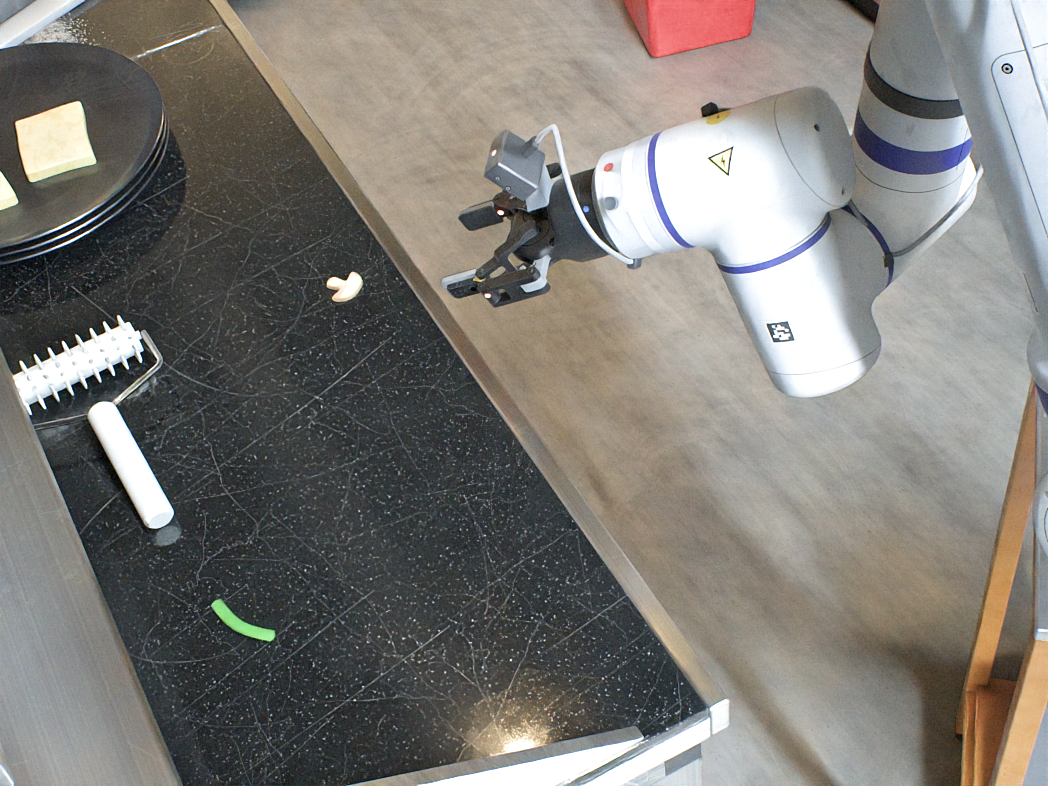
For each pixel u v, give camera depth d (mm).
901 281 2573
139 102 1645
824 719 2075
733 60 2996
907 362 2459
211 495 1332
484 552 1262
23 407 1160
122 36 1786
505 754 1079
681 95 2945
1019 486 1615
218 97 1692
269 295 1483
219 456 1359
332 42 3178
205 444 1370
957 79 966
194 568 1284
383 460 1336
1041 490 1107
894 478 2317
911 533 2251
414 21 3193
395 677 1195
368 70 3104
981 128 971
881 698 2086
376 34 3179
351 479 1326
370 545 1279
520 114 2962
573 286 2650
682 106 2924
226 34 1766
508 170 1284
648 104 2939
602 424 2447
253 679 1208
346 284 1475
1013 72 922
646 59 3028
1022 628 2130
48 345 1473
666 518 2316
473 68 3070
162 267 1525
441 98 3020
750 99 2915
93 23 1809
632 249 1297
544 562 1249
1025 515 1649
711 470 2364
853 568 2223
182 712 1196
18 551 1056
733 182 1221
